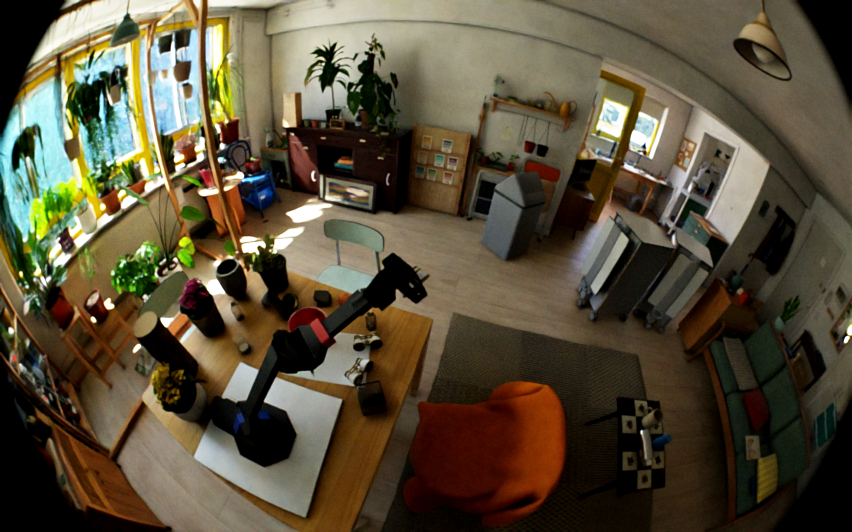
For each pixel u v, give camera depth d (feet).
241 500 2.534
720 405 3.613
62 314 1.624
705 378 5.096
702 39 2.584
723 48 2.224
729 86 3.779
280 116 10.024
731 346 4.347
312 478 1.745
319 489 1.707
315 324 1.830
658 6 2.529
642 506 2.695
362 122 8.669
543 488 1.793
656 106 11.486
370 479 1.888
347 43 7.649
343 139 8.754
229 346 2.667
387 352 3.045
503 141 8.609
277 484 1.599
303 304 3.404
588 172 9.486
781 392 2.054
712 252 8.036
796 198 4.225
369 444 2.170
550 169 8.613
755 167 5.608
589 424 4.372
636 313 7.137
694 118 10.130
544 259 8.975
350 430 2.252
